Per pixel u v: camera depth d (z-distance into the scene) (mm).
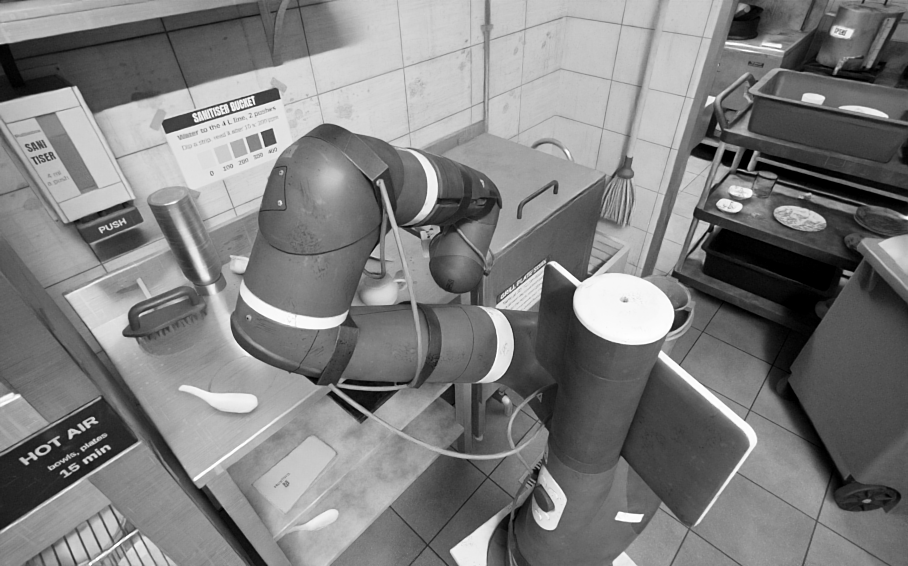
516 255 1274
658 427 433
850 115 1571
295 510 1077
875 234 1868
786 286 1990
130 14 680
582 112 2039
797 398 1871
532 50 1808
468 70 1593
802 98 1840
